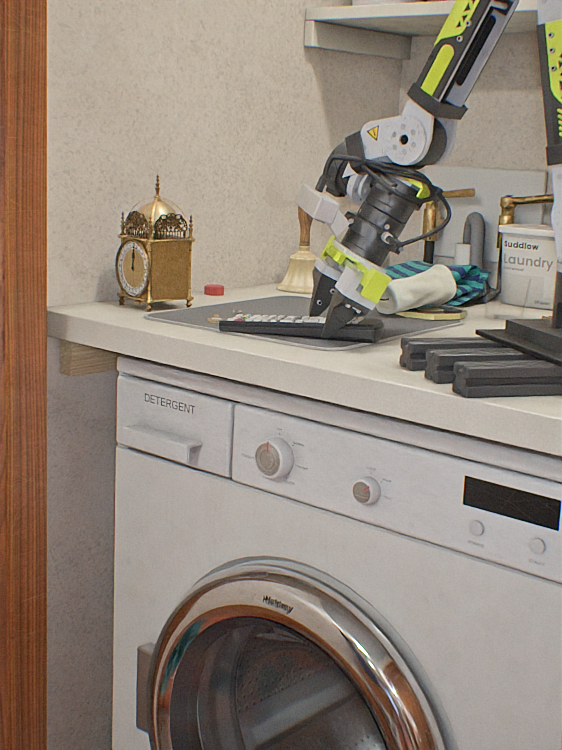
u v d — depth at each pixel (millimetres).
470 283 1693
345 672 1253
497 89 1903
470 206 1953
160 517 1489
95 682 1699
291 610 1288
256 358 1242
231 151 1729
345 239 1310
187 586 1471
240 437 1367
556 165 1159
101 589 1676
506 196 1861
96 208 1548
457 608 1193
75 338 1447
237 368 1264
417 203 1275
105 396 1618
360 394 1153
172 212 1510
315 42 1804
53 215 1495
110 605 1696
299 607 1281
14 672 1472
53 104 1465
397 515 1225
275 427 1327
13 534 1433
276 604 1302
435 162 1299
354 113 1942
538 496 1106
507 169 1899
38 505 1455
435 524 1193
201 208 1701
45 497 1462
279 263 1859
